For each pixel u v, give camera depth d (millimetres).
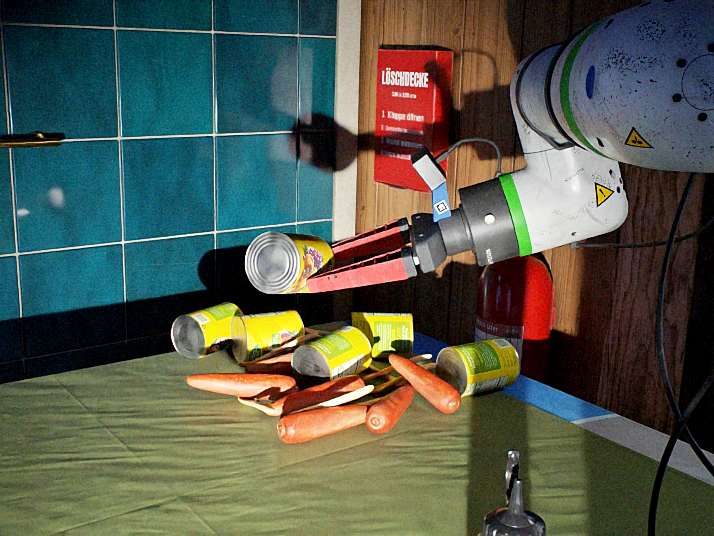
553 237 1047
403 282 2142
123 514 959
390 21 2060
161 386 1324
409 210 2090
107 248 1849
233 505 984
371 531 939
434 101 1877
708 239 1472
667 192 1531
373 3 2100
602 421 1242
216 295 2040
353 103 2152
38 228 1752
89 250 1826
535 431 1201
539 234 1041
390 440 1161
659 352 635
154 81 1836
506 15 1773
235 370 1398
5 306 1744
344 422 1171
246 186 2021
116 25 1765
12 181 1709
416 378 1281
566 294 1737
